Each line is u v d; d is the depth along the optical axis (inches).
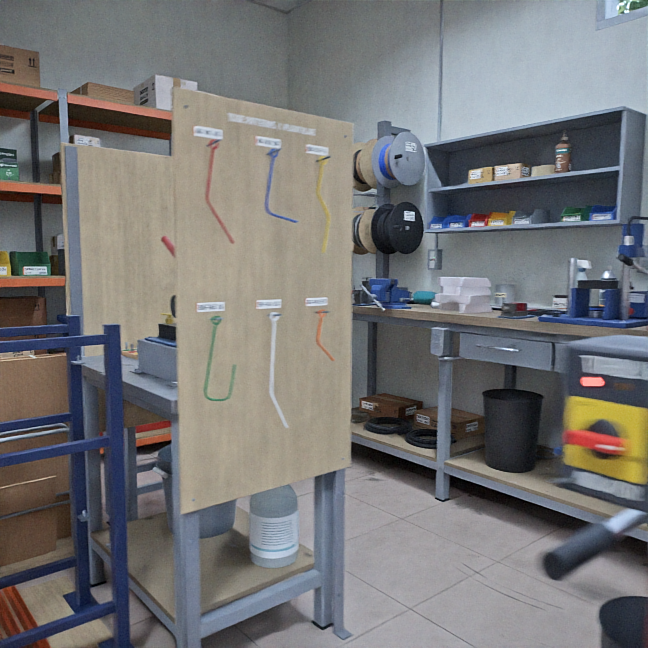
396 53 145.85
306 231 63.48
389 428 127.84
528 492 97.66
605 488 19.34
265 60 174.30
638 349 18.51
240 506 109.24
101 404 83.90
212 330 57.22
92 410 79.89
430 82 138.43
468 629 72.80
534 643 70.17
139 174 84.64
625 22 104.76
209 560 73.52
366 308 122.54
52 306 142.33
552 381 119.69
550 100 116.28
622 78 105.74
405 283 148.34
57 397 88.52
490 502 111.57
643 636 56.59
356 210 145.56
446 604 78.12
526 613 76.18
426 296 128.64
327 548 71.98
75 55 140.95
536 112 118.68
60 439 89.30
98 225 81.59
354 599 79.19
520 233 123.08
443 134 136.52
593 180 110.12
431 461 113.49
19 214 136.13
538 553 91.99
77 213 79.45
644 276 105.00
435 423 129.22
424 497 113.82
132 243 84.82
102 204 81.69
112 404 61.13
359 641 70.40
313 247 64.26
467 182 131.47
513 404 102.76
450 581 83.77
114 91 129.55
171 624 62.74
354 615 75.59
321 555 71.77
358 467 130.38
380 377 157.20
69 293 79.89
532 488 97.56
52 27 137.28
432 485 119.99
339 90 162.36
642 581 83.99
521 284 123.65
